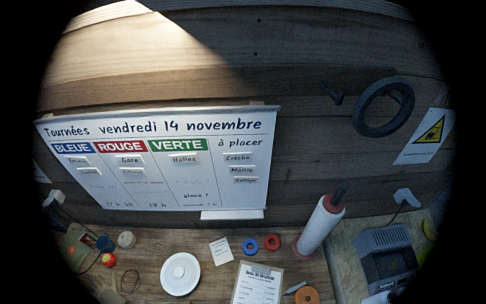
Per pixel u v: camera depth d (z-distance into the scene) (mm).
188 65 436
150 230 1067
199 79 443
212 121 500
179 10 359
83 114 472
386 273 791
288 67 427
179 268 852
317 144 631
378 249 779
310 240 808
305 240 843
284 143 625
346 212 995
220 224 1053
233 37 401
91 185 703
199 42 406
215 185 705
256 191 739
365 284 792
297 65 425
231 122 503
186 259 906
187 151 576
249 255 955
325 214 643
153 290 838
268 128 520
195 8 359
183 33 391
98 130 510
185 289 813
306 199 881
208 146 564
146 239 1027
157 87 453
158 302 777
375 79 445
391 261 829
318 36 400
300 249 928
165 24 376
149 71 424
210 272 910
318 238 768
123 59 422
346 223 1027
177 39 400
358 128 466
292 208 937
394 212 1046
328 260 989
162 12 359
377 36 394
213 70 428
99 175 656
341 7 345
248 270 911
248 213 826
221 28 388
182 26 381
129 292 820
